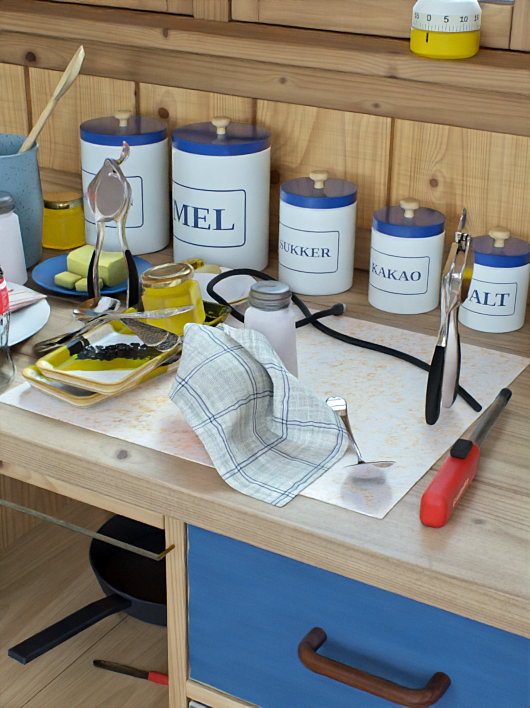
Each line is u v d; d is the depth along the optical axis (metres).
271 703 1.066
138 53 1.514
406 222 1.301
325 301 1.364
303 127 1.449
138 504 1.015
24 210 1.405
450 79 1.242
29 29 1.498
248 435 1.031
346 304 1.357
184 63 1.485
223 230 1.399
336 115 1.420
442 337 1.056
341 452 1.033
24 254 1.431
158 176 1.472
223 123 1.394
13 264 1.369
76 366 1.140
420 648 0.956
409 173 1.401
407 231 1.290
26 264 1.440
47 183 1.667
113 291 1.340
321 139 1.442
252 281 1.363
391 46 1.312
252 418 1.035
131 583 1.548
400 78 1.271
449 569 0.885
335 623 0.993
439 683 0.942
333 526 0.936
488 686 0.935
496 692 0.933
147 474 1.005
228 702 1.096
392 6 1.338
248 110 1.479
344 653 1.000
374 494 0.977
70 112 1.622
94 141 1.441
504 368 1.202
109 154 1.439
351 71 1.297
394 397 1.140
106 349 1.176
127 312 1.235
